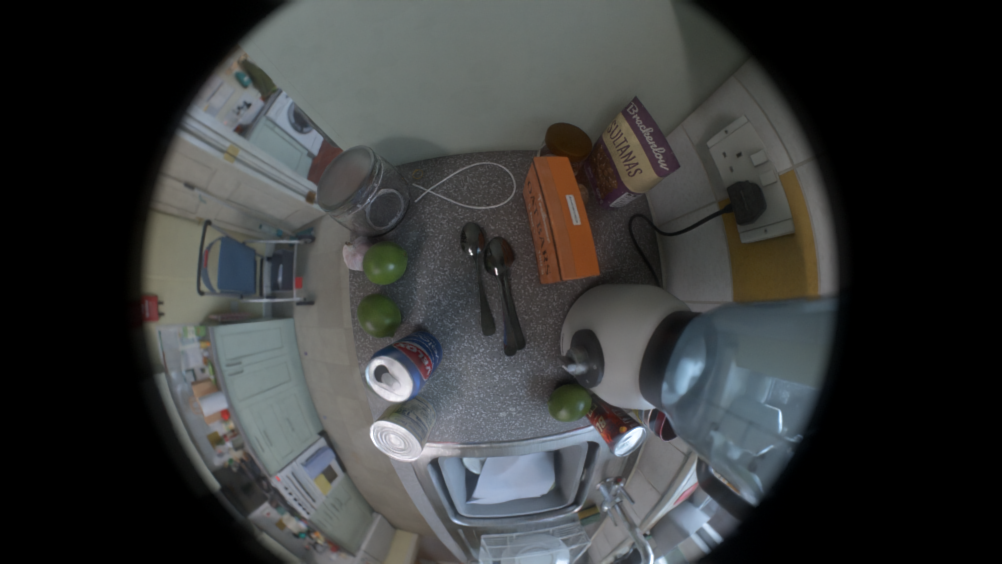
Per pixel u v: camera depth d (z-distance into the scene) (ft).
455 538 0.796
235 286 1.783
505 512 0.943
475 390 0.917
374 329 0.752
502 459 1.249
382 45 0.237
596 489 0.829
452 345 0.930
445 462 0.973
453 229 0.959
